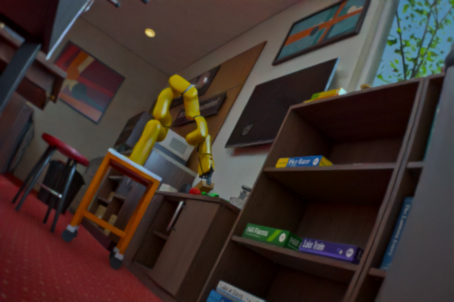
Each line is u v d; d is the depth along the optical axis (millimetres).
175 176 3346
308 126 1999
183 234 1991
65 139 6032
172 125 4795
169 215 2533
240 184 2718
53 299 785
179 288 1729
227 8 4413
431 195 427
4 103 1179
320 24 3046
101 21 6066
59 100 6006
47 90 1857
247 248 1797
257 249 1683
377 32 2443
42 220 2276
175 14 4993
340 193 1651
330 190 1674
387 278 414
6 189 2562
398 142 1675
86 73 6231
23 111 3621
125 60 6580
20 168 5626
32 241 1341
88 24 6274
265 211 1853
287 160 1798
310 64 2845
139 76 6689
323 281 1592
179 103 5186
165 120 2514
